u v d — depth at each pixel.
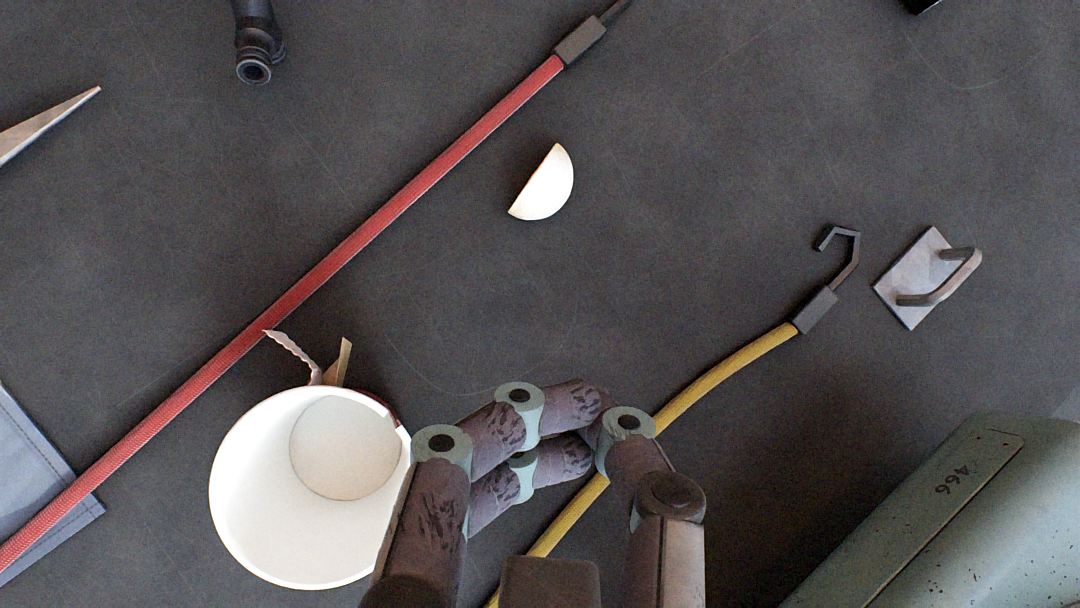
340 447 0.379
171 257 0.372
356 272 0.388
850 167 0.437
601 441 0.188
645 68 0.415
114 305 0.367
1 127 0.359
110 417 0.367
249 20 0.332
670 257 0.418
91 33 0.366
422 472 0.149
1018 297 0.457
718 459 0.422
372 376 0.389
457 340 0.397
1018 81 0.457
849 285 0.437
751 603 0.426
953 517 0.309
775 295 0.429
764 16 0.428
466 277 0.398
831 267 0.435
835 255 0.435
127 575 0.368
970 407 0.451
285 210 0.381
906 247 0.443
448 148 0.388
